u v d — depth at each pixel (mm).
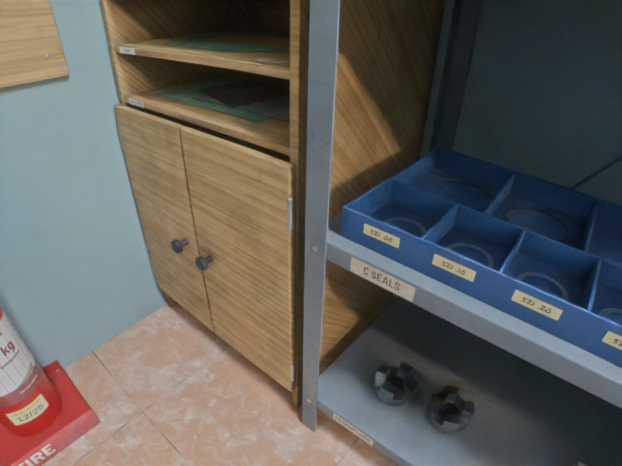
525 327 382
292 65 430
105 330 951
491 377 759
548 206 591
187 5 757
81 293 857
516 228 473
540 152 658
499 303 399
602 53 532
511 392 728
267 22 896
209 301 835
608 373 332
